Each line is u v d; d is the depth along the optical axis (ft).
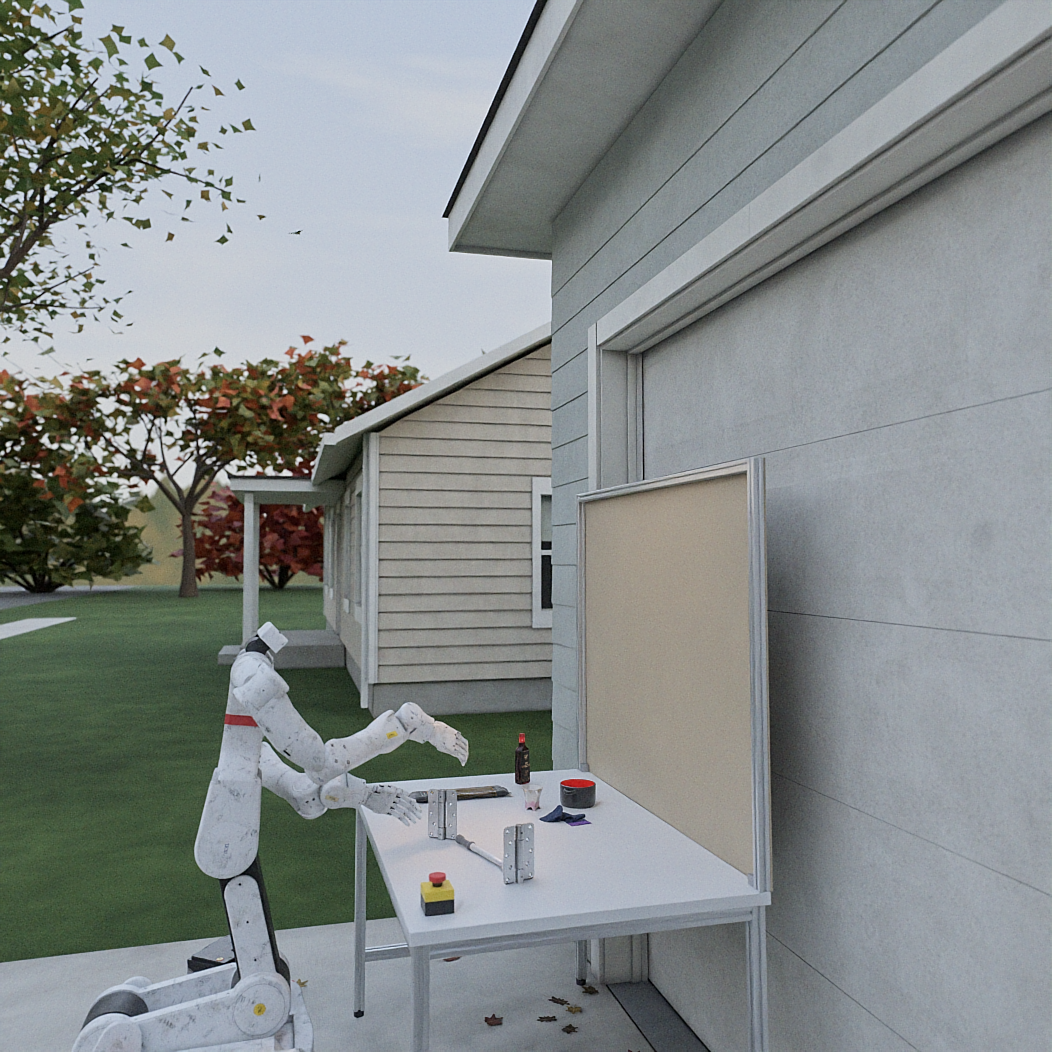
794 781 8.155
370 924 13.158
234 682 7.423
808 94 7.069
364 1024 10.377
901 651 6.757
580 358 12.527
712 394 9.781
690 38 9.108
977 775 6.025
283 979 7.916
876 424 7.064
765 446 8.688
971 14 5.427
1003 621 5.814
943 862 6.332
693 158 9.086
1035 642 5.572
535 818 9.342
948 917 6.265
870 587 7.106
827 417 7.700
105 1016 7.526
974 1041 6.049
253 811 7.809
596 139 11.233
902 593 6.742
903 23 5.998
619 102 10.342
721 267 8.430
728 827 7.977
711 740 8.286
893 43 6.120
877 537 7.013
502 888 7.372
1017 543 5.702
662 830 8.935
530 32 9.847
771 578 8.544
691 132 9.114
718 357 9.627
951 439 6.275
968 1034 6.091
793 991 8.136
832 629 7.601
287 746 7.389
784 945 8.306
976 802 6.031
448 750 8.871
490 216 13.708
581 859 8.075
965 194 6.184
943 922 6.311
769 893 7.310
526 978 11.466
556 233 13.749
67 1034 10.277
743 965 9.004
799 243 7.784
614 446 11.632
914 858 6.617
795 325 8.187
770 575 8.552
